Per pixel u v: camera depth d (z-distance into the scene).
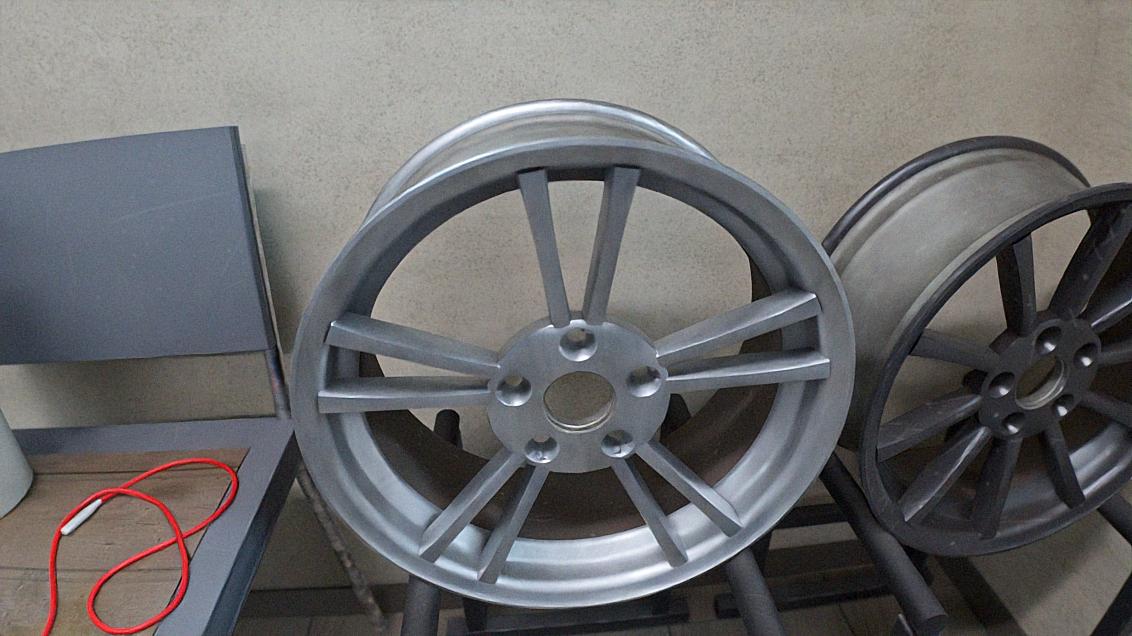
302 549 0.949
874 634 0.964
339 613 1.015
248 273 0.633
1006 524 0.631
